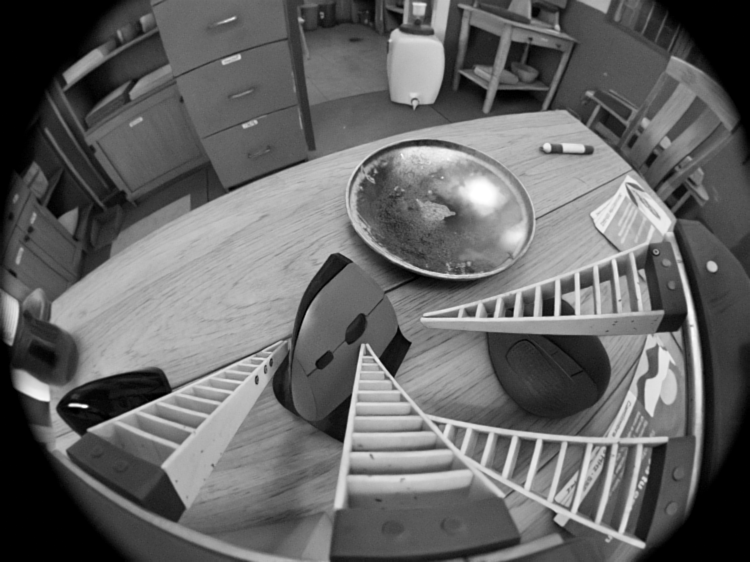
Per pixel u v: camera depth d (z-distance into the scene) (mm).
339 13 3138
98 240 1105
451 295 224
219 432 73
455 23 1439
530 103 1957
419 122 1610
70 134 694
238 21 616
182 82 691
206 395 89
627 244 261
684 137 593
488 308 130
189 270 225
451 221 259
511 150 331
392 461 63
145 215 1196
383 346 181
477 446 167
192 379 179
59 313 185
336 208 264
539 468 158
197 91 757
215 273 225
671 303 69
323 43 2605
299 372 128
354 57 2273
